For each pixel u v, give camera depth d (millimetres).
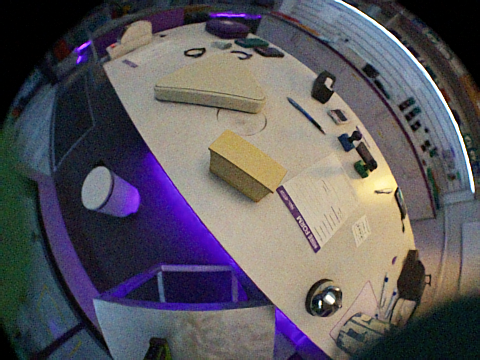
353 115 381
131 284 474
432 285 524
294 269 271
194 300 1057
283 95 302
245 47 292
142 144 1016
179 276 1045
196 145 241
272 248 263
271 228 265
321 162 306
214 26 226
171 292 1017
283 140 286
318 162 304
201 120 246
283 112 295
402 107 602
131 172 987
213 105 246
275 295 258
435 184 790
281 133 287
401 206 398
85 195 529
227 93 220
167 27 210
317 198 294
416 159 762
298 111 308
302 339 1159
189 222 1094
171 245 1048
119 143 951
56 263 494
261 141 273
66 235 725
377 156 391
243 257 249
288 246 270
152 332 300
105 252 887
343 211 312
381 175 384
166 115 228
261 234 259
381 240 354
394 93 678
